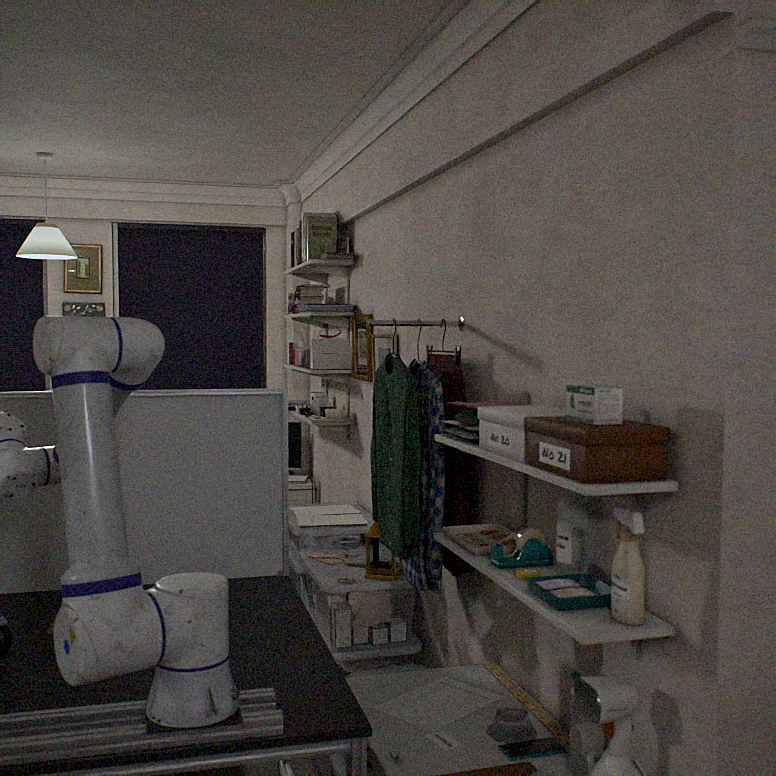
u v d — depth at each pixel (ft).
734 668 5.443
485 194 8.989
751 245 5.284
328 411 14.669
